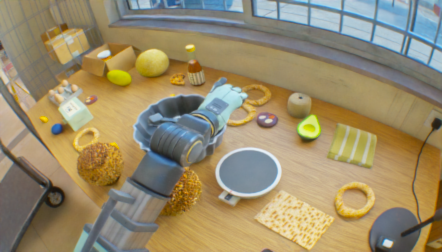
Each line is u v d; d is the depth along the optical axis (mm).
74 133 813
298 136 693
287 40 758
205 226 519
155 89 952
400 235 375
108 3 1147
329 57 657
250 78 935
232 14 890
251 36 801
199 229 513
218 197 577
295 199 541
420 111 554
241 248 465
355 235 433
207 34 880
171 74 1023
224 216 535
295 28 750
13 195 1129
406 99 571
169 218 541
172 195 466
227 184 560
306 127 685
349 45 666
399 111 619
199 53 1022
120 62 1036
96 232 286
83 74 1178
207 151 624
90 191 613
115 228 319
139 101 905
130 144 741
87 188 621
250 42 796
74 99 874
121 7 1209
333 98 779
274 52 792
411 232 336
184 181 498
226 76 962
